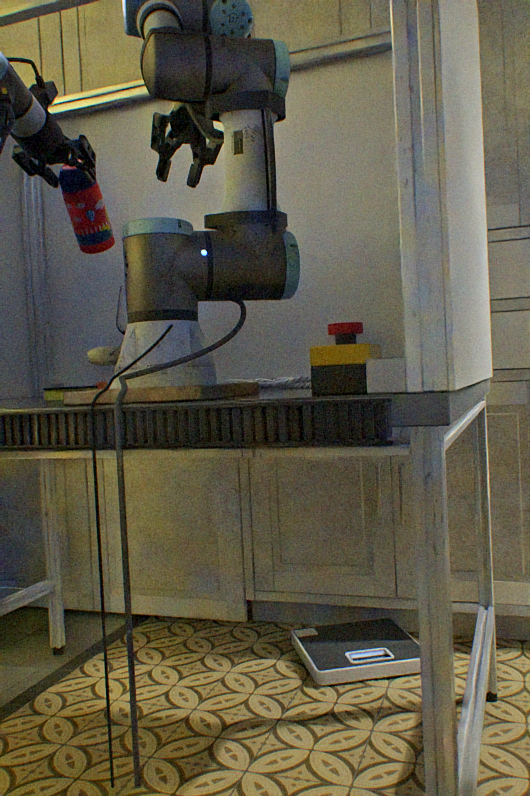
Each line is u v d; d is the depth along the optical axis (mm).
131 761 1382
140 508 2210
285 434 695
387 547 1957
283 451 739
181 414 734
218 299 893
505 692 1596
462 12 1001
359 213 1646
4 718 1590
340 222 1663
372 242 1639
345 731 1457
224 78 847
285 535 2056
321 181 1674
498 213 1825
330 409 678
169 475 2172
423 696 700
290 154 1698
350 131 1645
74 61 2217
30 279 1927
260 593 2088
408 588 1942
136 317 851
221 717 1544
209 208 1777
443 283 667
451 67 770
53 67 2243
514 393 1831
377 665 1690
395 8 670
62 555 2313
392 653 1748
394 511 1946
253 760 1364
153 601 2207
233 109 855
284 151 1702
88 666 1862
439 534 687
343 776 1295
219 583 2136
